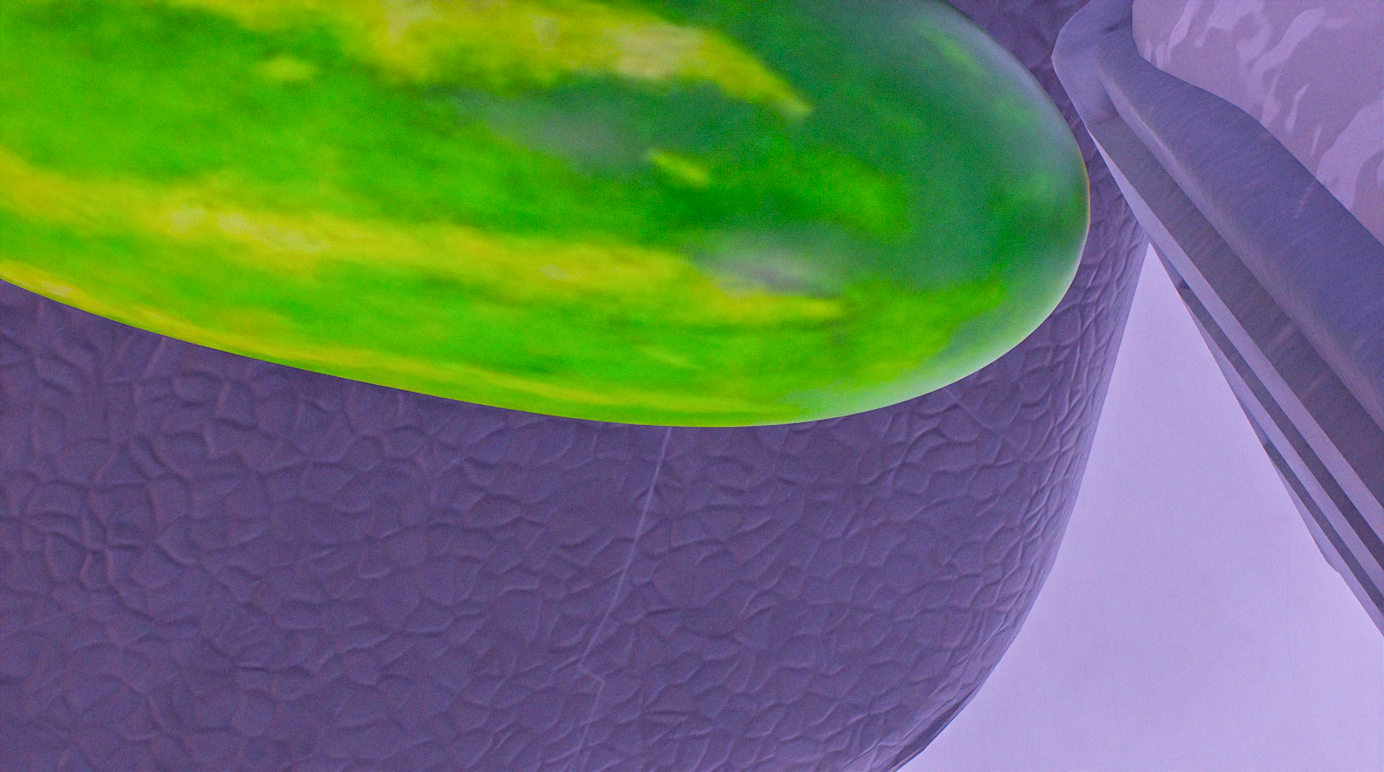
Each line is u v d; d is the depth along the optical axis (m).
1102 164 0.168
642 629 0.166
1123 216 0.172
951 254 0.106
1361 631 0.318
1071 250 0.110
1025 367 0.172
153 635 0.150
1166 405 0.346
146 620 0.150
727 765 0.175
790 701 0.174
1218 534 0.338
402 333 0.110
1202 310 0.064
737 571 0.168
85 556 0.146
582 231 0.105
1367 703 0.318
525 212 0.105
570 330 0.107
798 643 0.173
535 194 0.105
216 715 0.154
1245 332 0.051
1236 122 0.055
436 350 0.110
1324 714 0.324
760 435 0.164
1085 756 0.361
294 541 0.152
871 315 0.106
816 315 0.106
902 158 0.105
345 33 0.106
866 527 0.171
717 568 0.167
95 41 0.109
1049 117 0.109
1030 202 0.107
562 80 0.105
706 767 0.174
